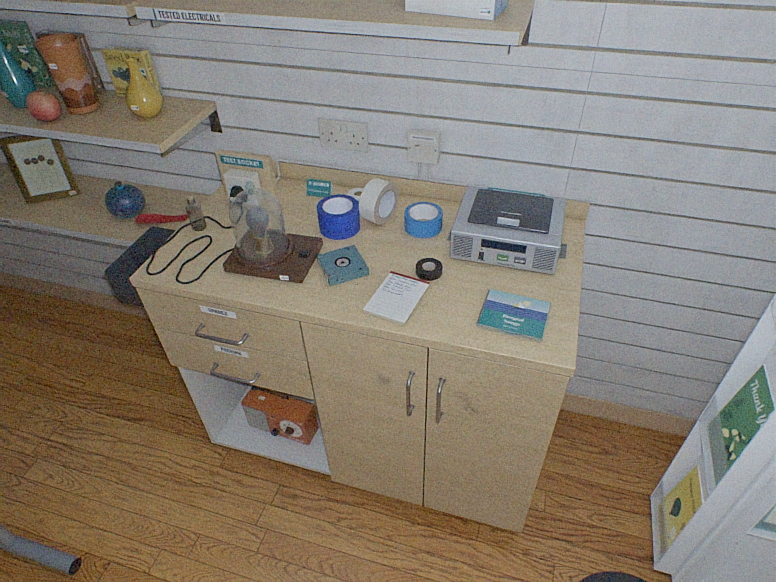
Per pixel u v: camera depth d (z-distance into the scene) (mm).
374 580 1630
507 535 1718
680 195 1385
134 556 1701
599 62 1238
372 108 1478
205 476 1896
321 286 1319
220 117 1644
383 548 1699
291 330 1309
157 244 1589
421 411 1372
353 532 1738
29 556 1646
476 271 1345
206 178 1839
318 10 1158
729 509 847
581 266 1348
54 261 2414
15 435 2040
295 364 1399
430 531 1734
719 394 896
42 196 1849
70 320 2487
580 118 1332
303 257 1354
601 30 1194
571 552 1675
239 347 1423
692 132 1278
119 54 1549
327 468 1798
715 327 1618
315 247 1386
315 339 1305
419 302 1267
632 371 1831
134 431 2039
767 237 1391
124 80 1604
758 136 1242
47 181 1838
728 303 1551
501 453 1390
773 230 1376
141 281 1355
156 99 1505
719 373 1728
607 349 1799
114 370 2261
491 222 1327
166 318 1434
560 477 1857
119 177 1942
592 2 1165
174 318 1423
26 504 1838
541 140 1398
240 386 1998
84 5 1254
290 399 1834
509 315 1215
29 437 2032
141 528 1766
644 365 1798
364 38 1359
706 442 916
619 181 1408
